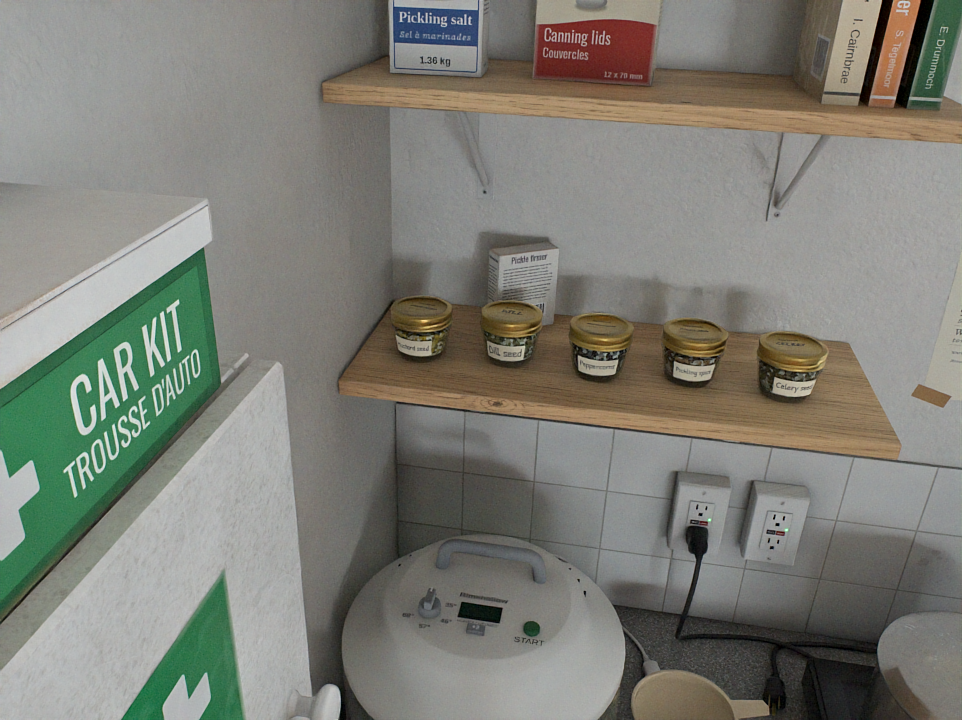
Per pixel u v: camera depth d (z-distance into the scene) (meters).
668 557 1.245
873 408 0.901
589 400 0.897
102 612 0.297
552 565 1.000
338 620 1.044
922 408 1.078
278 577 0.468
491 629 0.902
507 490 1.243
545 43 0.819
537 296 1.044
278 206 0.721
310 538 0.902
